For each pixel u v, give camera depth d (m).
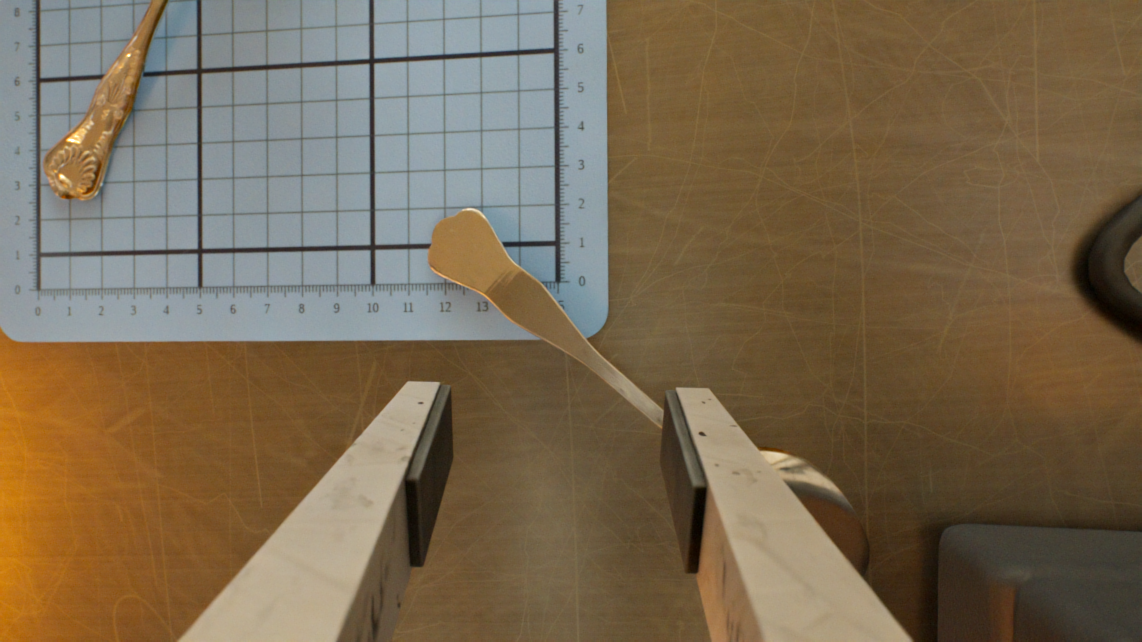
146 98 0.204
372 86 0.195
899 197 0.179
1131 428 0.172
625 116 0.188
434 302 0.192
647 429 0.187
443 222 0.190
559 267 0.188
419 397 0.128
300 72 0.198
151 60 0.204
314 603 0.078
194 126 0.202
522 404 0.192
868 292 0.180
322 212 0.197
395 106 0.194
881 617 0.078
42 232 0.208
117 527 0.207
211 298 0.201
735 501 0.099
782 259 0.183
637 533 0.187
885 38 0.180
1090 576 0.138
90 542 0.208
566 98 0.188
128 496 0.207
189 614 0.204
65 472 0.209
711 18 0.185
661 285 0.187
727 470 0.106
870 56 0.180
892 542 0.179
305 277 0.197
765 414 0.183
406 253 0.194
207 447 0.204
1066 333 0.174
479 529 0.193
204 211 0.201
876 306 0.180
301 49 0.198
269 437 0.201
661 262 0.187
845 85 0.181
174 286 0.202
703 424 0.120
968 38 0.177
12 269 0.209
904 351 0.179
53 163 0.206
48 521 0.210
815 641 0.074
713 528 0.100
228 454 0.203
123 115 0.203
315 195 0.197
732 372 0.184
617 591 0.188
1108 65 0.173
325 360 0.199
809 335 0.182
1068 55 0.174
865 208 0.180
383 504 0.096
